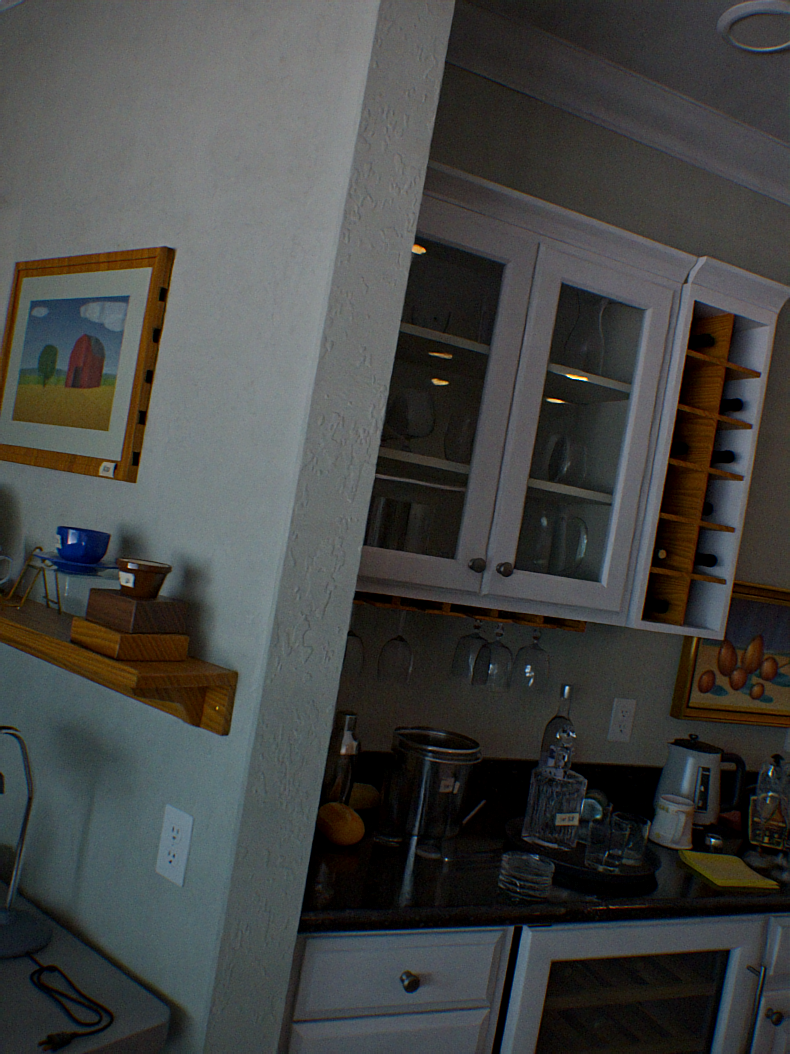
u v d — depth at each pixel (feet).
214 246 5.083
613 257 6.253
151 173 5.536
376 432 4.594
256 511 4.652
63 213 6.124
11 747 5.847
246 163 4.988
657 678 7.973
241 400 4.809
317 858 5.408
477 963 5.193
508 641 7.317
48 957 4.840
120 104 5.836
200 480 4.948
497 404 5.898
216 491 4.858
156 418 5.246
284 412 4.600
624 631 7.786
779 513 8.427
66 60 6.330
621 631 7.773
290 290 4.665
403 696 6.969
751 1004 6.228
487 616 6.150
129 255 5.438
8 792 5.819
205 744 4.712
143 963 4.845
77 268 5.813
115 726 5.193
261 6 5.056
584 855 6.233
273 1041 4.605
